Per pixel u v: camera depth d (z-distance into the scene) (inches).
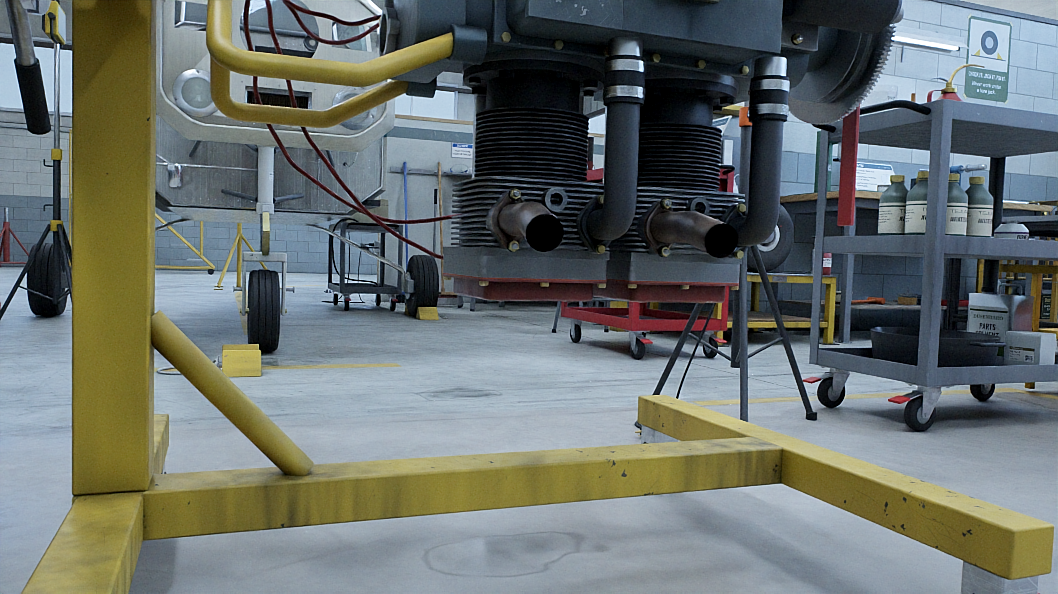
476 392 103.36
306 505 39.67
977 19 234.36
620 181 38.92
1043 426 92.68
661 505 58.02
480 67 41.56
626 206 39.05
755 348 168.52
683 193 44.97
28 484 58.15
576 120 42.91
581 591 42.57
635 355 142.71
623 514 55.69
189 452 68.65
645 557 47.75
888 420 93.31
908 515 40.92
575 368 128.95
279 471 41.05
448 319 218.14
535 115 41.74
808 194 195.45
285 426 79.93
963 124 86.53
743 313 82.61
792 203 204.32
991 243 87.04
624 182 38.93
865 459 73.94
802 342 185.07
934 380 85.09
